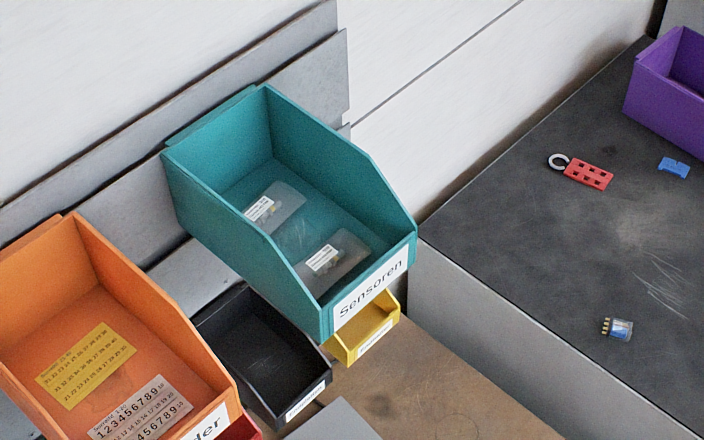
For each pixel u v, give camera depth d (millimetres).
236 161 1089
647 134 1724
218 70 1012
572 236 1572
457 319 1642
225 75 1021
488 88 1589
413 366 1527
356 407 1480
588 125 1740
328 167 1056
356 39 1211
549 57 1711
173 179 1003
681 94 1625
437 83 1442
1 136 863
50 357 964
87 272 997
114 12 883
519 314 1484
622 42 1954
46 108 885
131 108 970
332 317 959
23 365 958
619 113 1760
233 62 1021
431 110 1476
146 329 986
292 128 1062
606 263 1535
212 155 1047
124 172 984
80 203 960
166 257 1099
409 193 1581
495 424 1460
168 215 1057
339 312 964
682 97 1630
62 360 960
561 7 1631
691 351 1427
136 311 978
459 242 1565
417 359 1535
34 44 834
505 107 1685
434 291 1642
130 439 907
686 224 1587
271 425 1205
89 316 996
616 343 1437
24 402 851
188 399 936
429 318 1718
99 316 996
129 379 949
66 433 911
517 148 1703
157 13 925
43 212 927
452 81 1476
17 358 963
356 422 1371
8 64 825
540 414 1632
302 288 925
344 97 1198
